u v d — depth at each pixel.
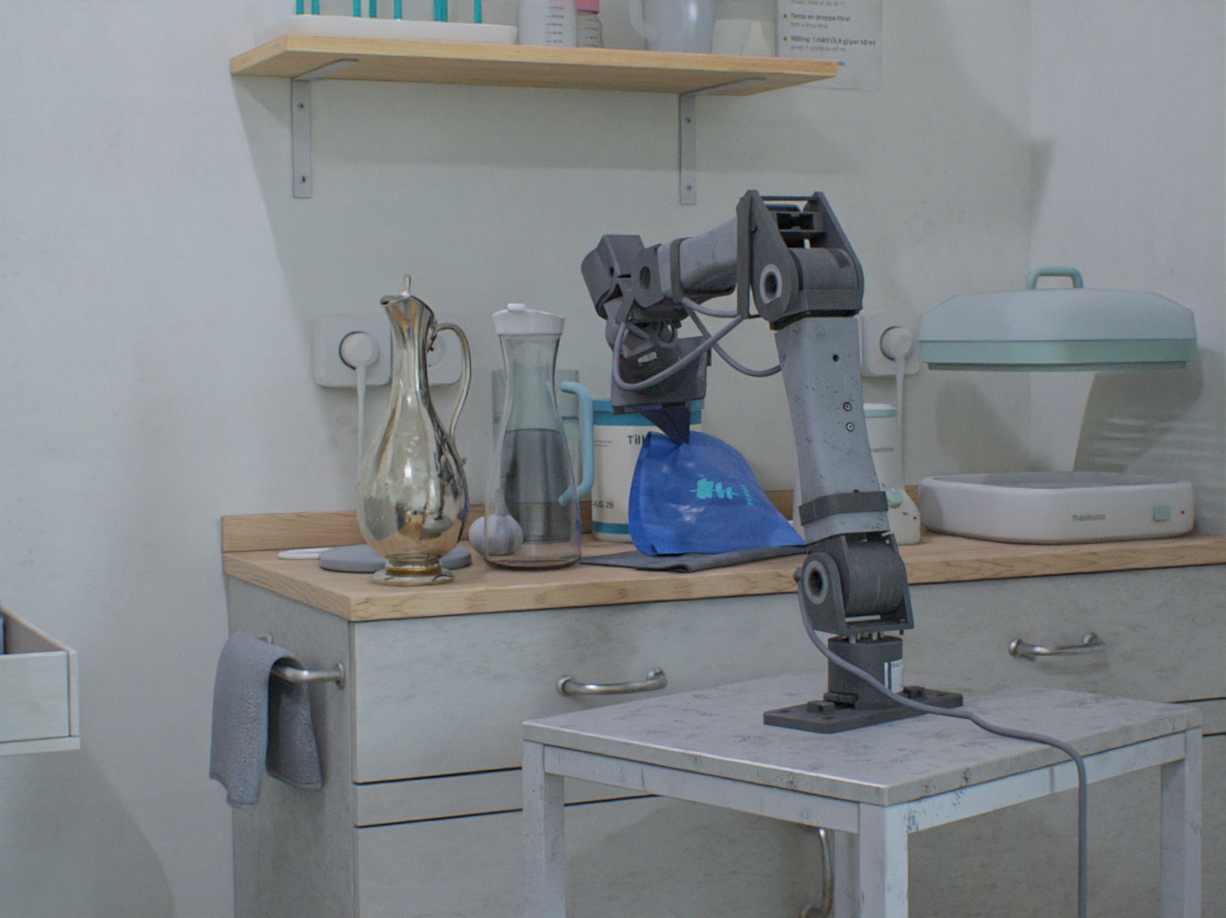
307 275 2.443
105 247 2.347
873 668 1.847
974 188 2.810
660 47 2.612
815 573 1.879
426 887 2.062
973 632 2.309
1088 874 2.389
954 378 2.812
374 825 2.046
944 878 2.309
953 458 2.818
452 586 2.065
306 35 2.203
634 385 2.031
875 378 2.762
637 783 1.770
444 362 2.479
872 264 2.752
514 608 2.071
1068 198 2.774
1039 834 2.358
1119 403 2.695
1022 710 1.894
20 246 2.310
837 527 1.864
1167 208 2.601
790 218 1.959
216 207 2.396
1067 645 2.311
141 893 2.400
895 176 2.759
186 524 2.400
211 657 2.419
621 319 2.174
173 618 2.399
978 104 2.806
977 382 2.827
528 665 2.095
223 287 2.404
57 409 2.335
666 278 2.102
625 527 2.468
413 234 2.493
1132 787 2.408
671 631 2.158
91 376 2.348
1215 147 2.520
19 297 2.312
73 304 2.336
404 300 2.069
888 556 1.874
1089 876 2.389
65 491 2.343
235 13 2.394
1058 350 2.377
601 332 2.599
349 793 2.044
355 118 2.457
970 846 2.321
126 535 2.373
